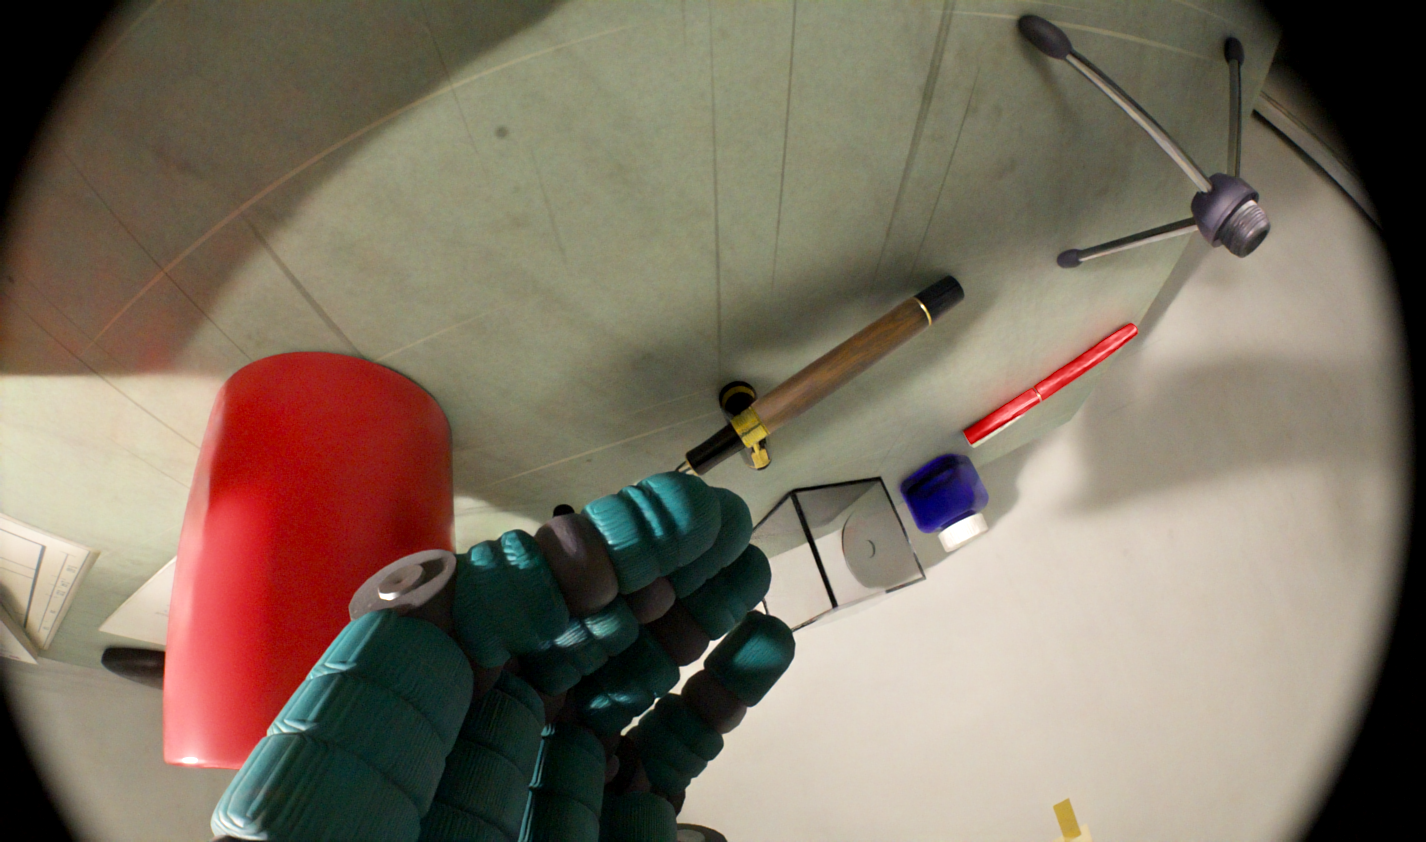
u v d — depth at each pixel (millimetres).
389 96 61
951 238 130
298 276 82
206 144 51
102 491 101
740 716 83
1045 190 118
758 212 108
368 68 55
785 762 367
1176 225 90
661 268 116
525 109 73
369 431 101
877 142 96
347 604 78
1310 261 275
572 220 97
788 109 86
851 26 70
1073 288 171
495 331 118
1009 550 362
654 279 119
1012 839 267
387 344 109
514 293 109
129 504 113
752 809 359
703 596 82
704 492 59
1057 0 63
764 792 362
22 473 73
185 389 90
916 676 356
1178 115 91
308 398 93
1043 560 346
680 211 103
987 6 66
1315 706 169
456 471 167
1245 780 186
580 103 75
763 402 153
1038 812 268
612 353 139
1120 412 356
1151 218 138
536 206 91
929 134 96
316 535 80
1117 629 297
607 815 67
